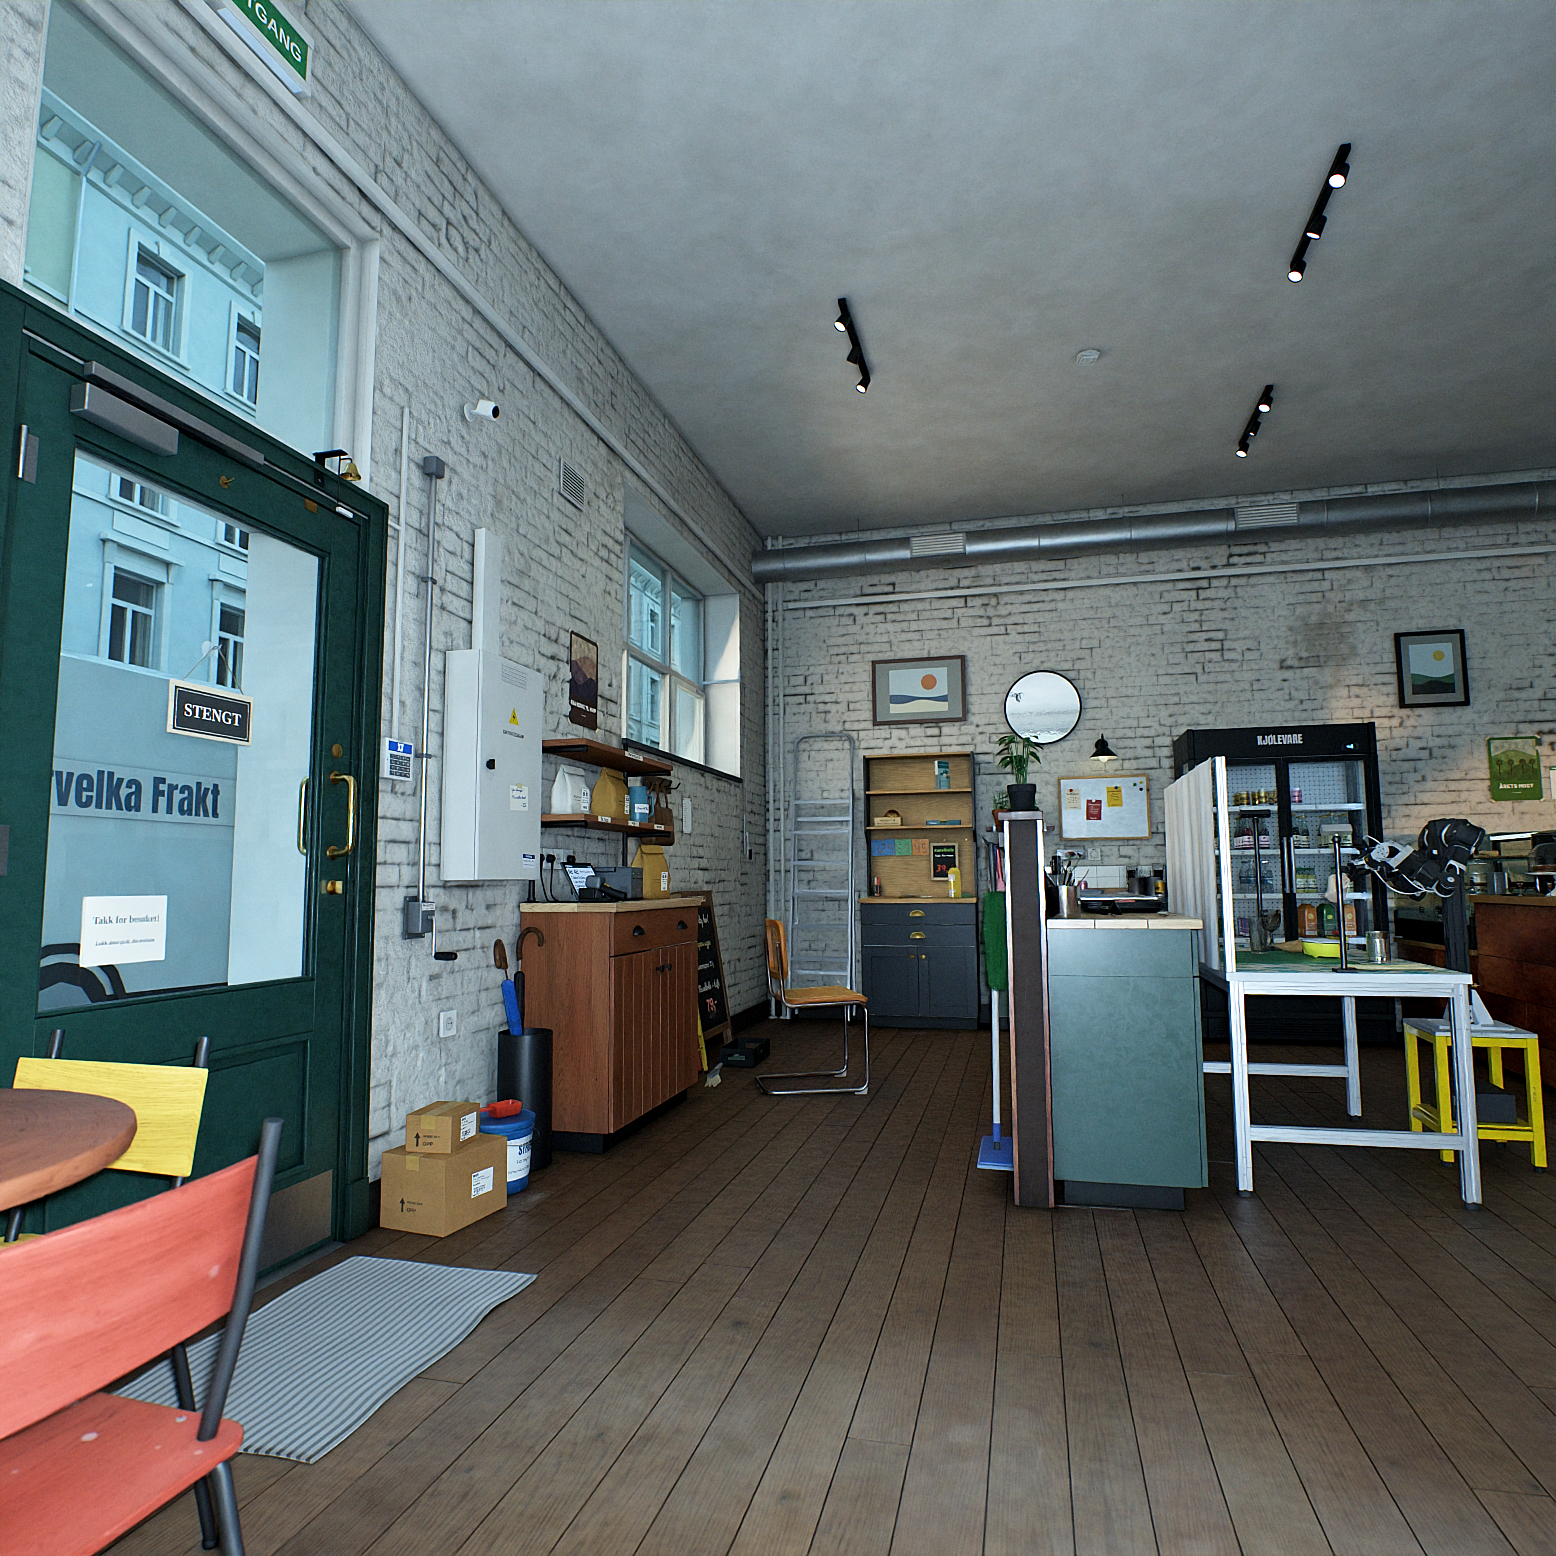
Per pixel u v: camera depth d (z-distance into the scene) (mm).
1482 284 4430
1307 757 6068
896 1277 2528
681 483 5933
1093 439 6040
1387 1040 5806
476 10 3003
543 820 3881
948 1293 2426
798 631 7671
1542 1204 2997
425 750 3234
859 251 4209
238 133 2626
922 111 3429
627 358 5066
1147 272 4359
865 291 4499
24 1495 892
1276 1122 4075
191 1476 931
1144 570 7060
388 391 3149
